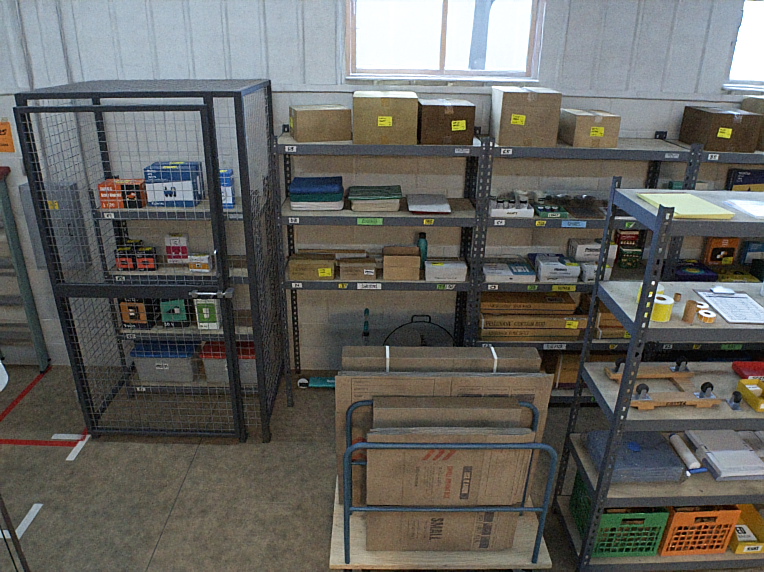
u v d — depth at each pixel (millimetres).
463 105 3121
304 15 3329
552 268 3499
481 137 3473
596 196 3770
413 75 3495
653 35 3365
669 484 2488
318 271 3500
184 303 3747
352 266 3500
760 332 2084
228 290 3064
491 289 3523
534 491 3161
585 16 3326
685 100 3516
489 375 2442
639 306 2063
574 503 2906
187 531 2869
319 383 4033
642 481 2498
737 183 3606
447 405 2385
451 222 3348
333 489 3167
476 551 2542
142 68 3446
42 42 3362
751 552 2619
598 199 3778
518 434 2217
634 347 2105
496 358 2567
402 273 3520
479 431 2228
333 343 4225
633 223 3348
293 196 3411
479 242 3396
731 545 2648
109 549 2746
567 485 3204
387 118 3126
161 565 2671
